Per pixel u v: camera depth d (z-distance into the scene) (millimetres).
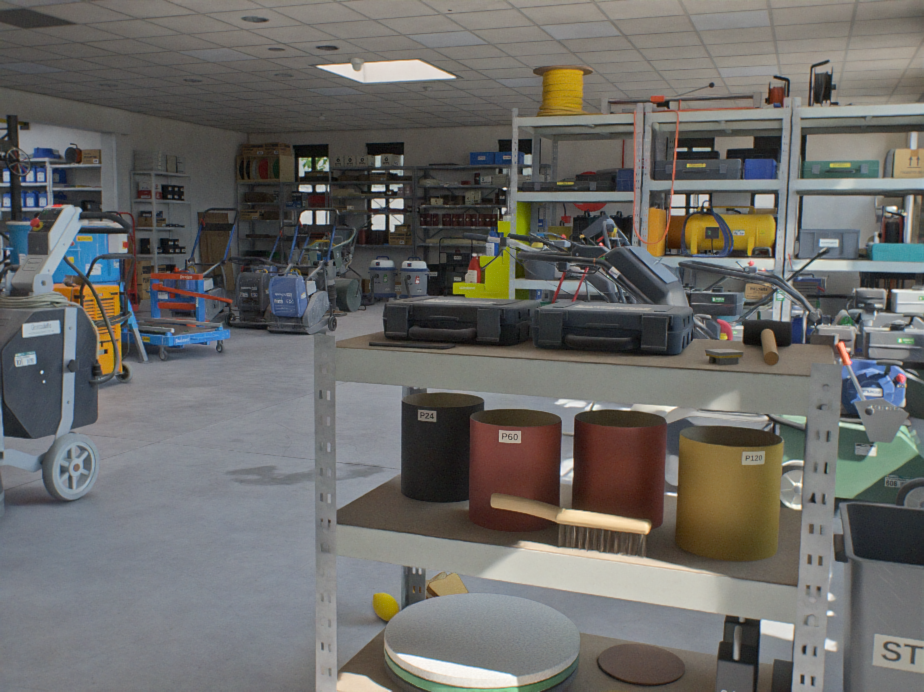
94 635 2301
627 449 1696
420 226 14557
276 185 15925
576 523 1605
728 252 6803
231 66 9539
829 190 6879
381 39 8113
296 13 7178
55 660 2165
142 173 13552
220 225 9786
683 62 9012
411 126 14768
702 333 3921
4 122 13780
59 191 13940
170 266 14050
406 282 12706
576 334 1686
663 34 7776
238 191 15879
